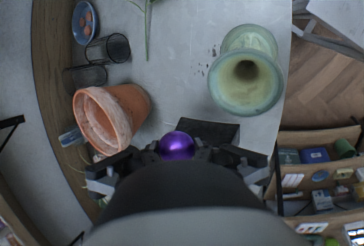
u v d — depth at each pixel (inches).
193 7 11.30
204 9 11.04
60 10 14.28
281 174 18.96
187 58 10.97
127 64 12.53
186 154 4.70
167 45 11.56
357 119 28.42
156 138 10.89
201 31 10.92
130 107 8.76
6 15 8.46
